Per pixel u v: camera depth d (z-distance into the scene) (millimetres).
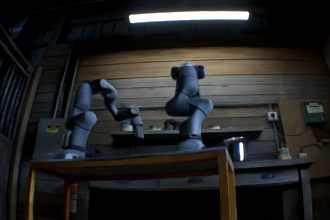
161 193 1923
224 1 3638
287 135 2467
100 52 3173
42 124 2622
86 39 3558
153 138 2497
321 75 2801
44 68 3135
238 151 1889
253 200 2214
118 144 2574
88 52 3194
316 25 3339
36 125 2741
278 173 1766
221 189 1045
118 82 2928
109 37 3539
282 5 3562
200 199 2263
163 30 3517
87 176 1660
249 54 3001
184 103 1447
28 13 3609
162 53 3086
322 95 2673
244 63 2939
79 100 1692
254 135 2443
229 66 2930
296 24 3518
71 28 3795
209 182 1781
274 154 2406
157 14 2643
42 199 2329
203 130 2368
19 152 2533
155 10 3689
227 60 2973
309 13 3401
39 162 1399
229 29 3411
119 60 3083
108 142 2591
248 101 2702
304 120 2527
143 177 1546
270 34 3145
